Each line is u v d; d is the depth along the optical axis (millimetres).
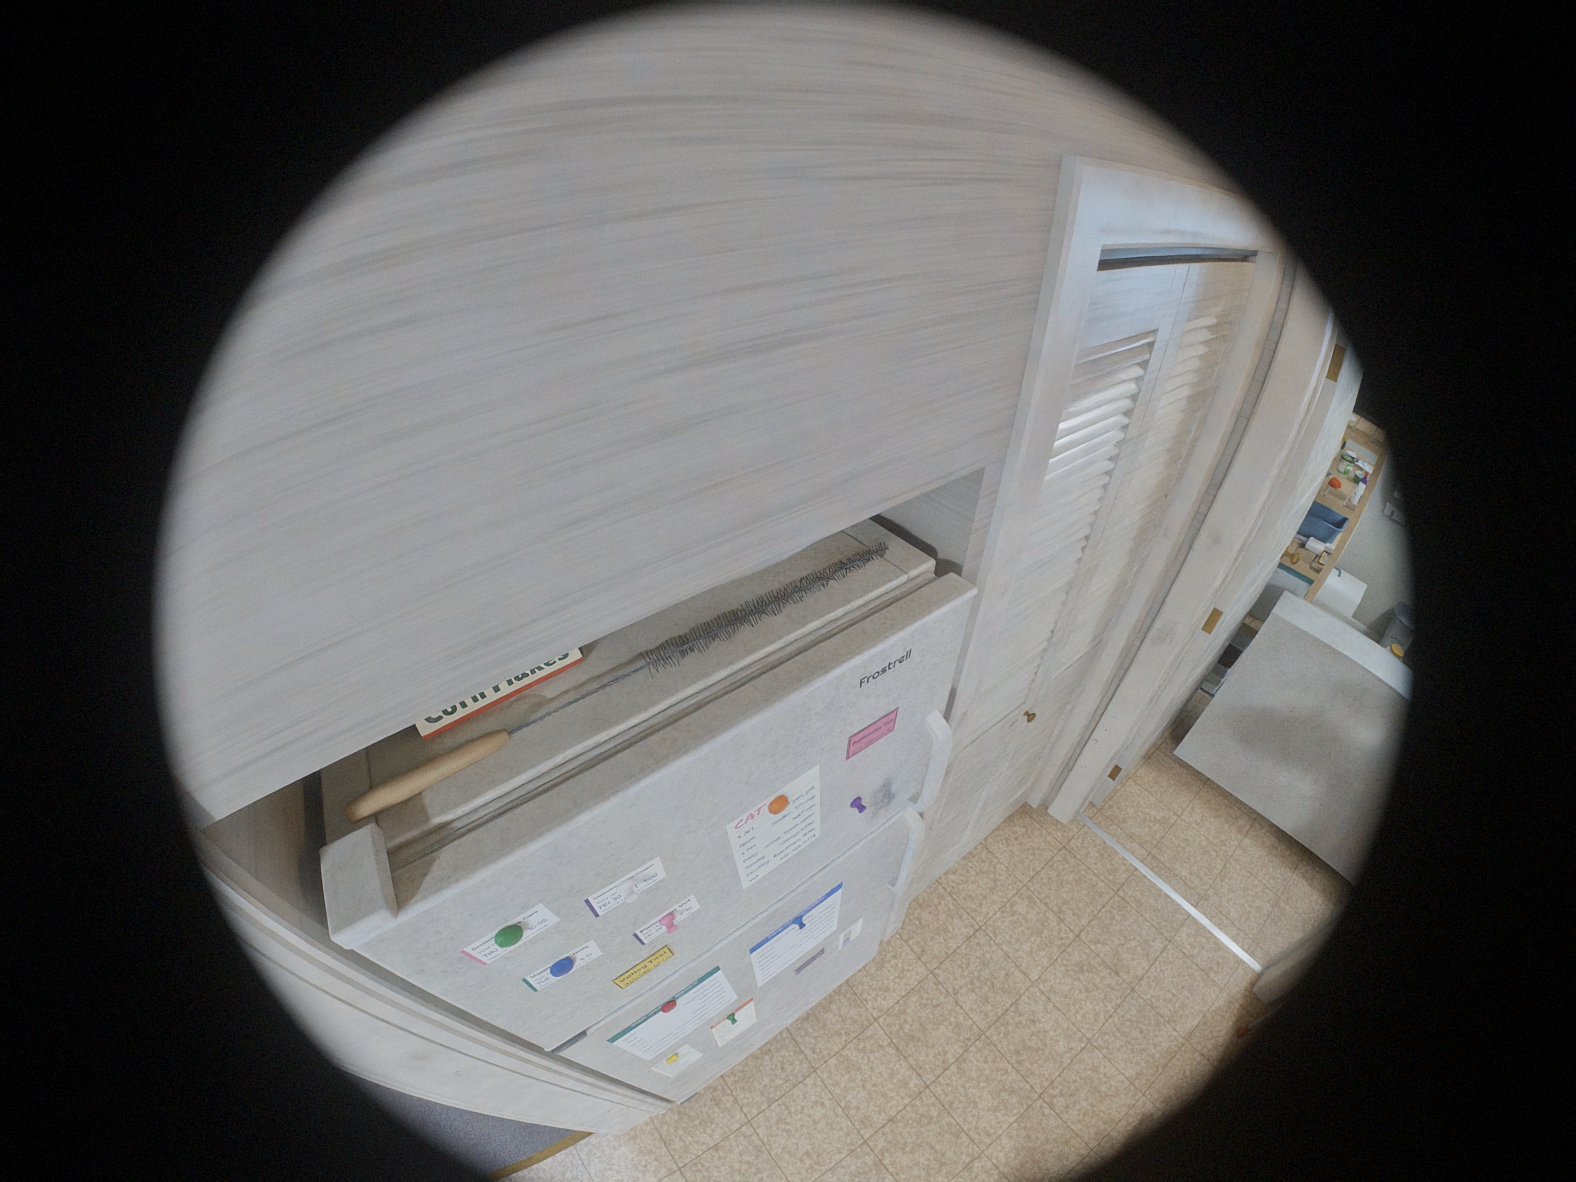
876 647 622
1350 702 1674
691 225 315
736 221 329
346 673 337
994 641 924
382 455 286
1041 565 1001
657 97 263
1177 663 1564
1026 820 2172
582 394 336
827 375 438
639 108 261
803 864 860
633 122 264
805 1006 1563
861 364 452
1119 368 801
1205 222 618
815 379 434
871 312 428
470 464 319
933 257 432
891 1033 1645
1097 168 451
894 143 355
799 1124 1466
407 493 305
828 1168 1371
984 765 1532
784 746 619
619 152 270
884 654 639
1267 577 1909
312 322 232
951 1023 1654
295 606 296
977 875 2019
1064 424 784
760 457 445
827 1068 1580
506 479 337
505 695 573
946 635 709
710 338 365
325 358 244
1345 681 1678
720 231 327
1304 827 1879
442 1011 565
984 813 1857
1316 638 1736
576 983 647
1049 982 1720
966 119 372
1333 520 2059
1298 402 974
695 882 676
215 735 297
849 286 403
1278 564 2068
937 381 517
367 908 392
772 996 1251
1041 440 654
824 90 307
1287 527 1510
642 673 601
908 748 850
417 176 223
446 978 489
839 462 500
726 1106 1508
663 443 388
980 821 1885
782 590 698
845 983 1768
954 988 1734
